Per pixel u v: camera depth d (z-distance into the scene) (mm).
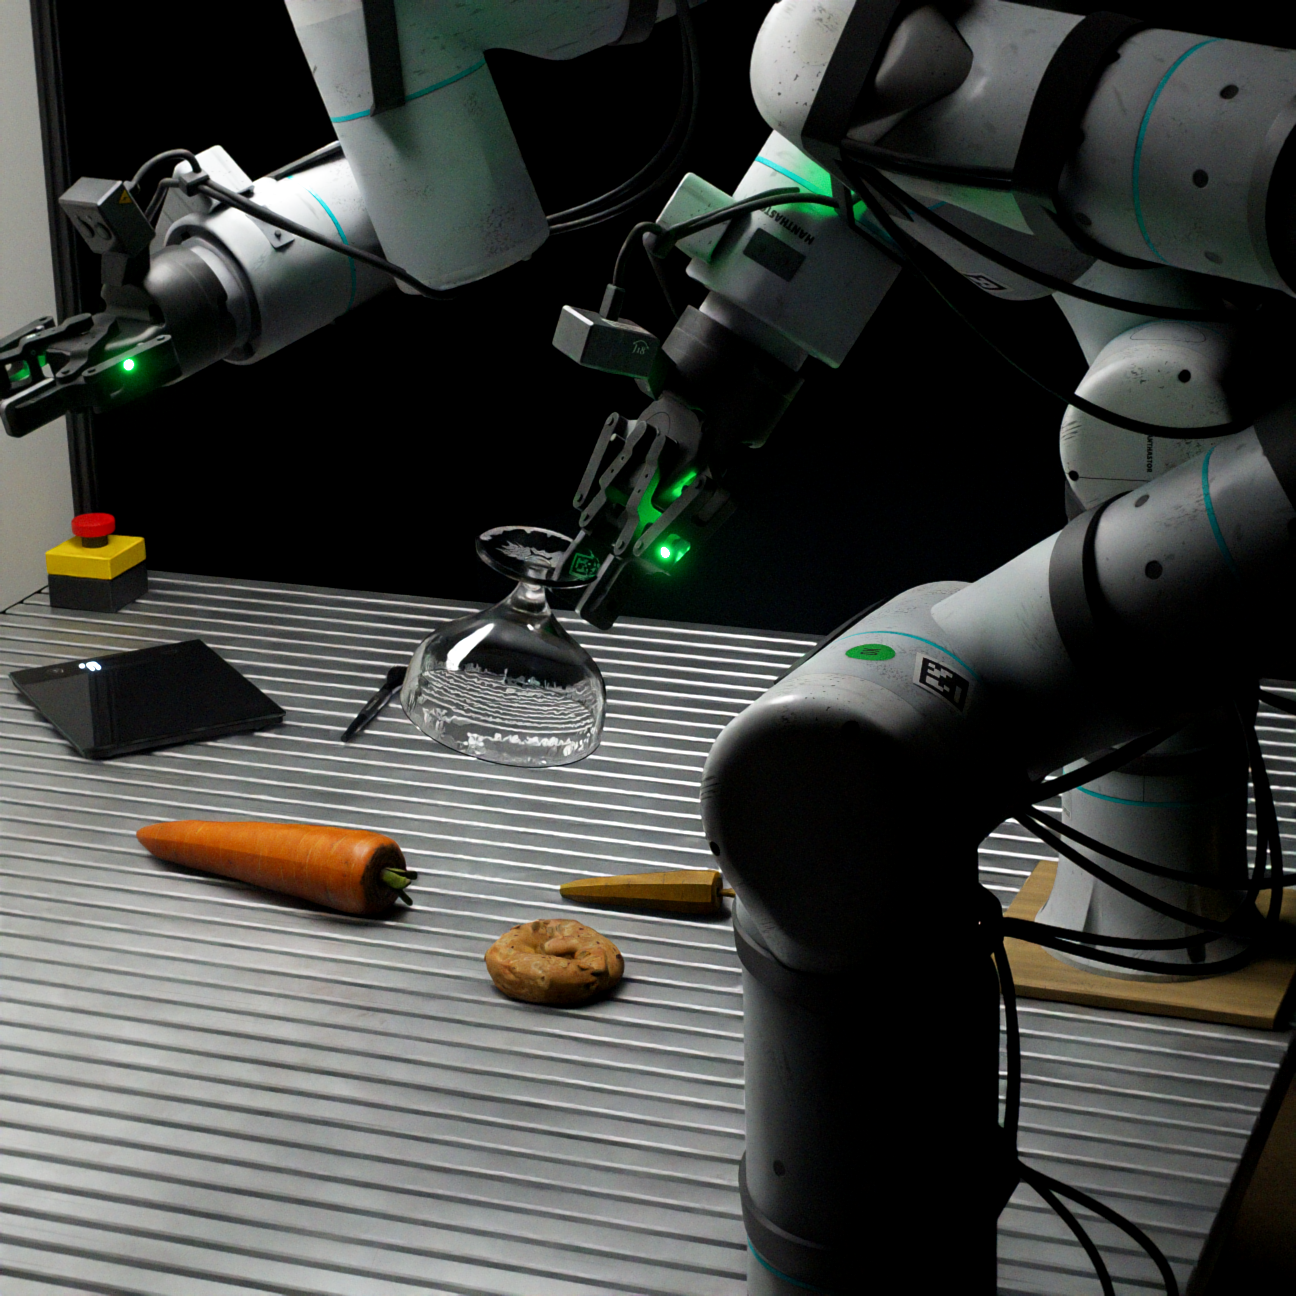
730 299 1689
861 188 1521
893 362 5357
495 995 2173
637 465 1742
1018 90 1467
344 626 2921
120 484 3341
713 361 1698
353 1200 1909
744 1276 1820
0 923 2308
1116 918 2149
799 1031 1506
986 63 1485
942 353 5320
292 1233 1886
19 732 2680
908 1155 1515
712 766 1472
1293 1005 2133
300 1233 1883
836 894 1460
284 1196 1919
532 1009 2158
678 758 2585
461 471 4126
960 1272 1550
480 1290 1810
